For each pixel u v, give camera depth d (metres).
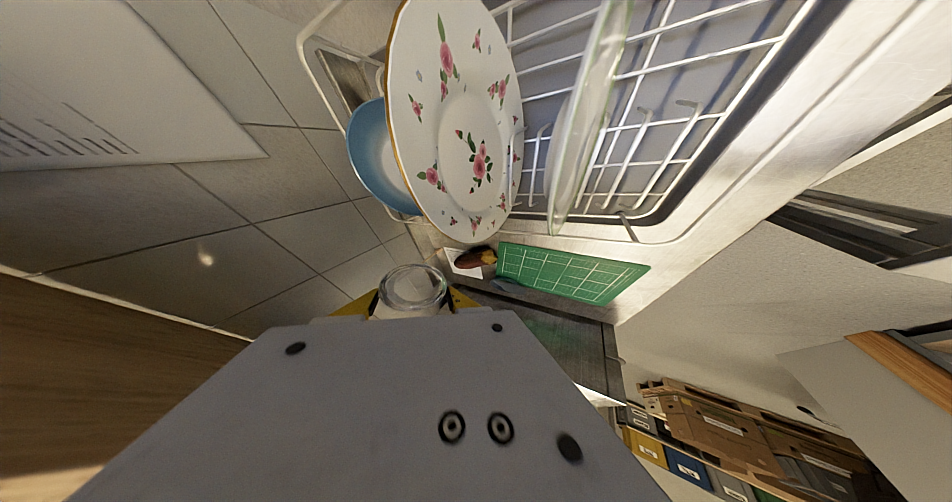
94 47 0.138
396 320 0.094
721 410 1.768
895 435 0.789
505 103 0.175
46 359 0.092
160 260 0.189
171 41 0.165
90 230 0.157
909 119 0.460
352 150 0.174
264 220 0.249
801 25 0.131
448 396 0.060
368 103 0.171
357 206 0.353
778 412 1.677
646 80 0.177
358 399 0.056
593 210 0.290
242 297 0.249
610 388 0.384
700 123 0.183
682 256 0.286
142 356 0.127
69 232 0.150
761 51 0.144
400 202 0.238
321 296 0.339
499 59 0.141
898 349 0.822
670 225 0.262
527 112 0.234
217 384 0.056
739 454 1.520
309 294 0.321
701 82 0.165
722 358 1.474
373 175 0.200
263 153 0.226
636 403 3.109
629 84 0.183
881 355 0.857
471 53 0.116
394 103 0.080
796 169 0.180
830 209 0.678
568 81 0.199
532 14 0.177
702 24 0.146
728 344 1.344
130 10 0.142
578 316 0.554
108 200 0.160
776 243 0.813
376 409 0.054
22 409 0.070
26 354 0.089
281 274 0.279
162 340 0.155
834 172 0.547
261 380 0.059
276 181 0.248
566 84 0.202
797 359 1.132
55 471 0.061
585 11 0.164
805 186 0.185
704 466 2.442
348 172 0.323
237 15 0.190
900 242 0.195
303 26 0.237
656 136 0.202
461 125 0.142
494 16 0.175
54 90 0.133
